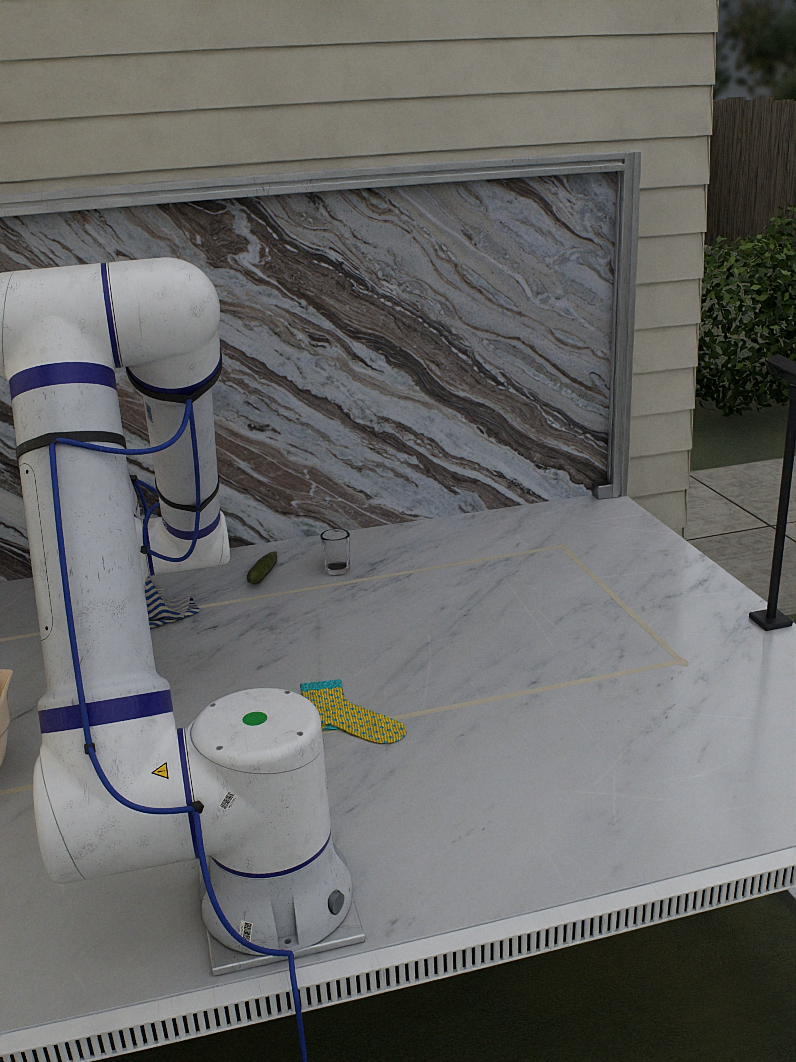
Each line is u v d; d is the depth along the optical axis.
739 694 1.765
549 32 2.246
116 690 1.183
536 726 1.709
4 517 2.265
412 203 2.239
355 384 2.361
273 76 2.131
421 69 2.206
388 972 1.268
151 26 2.032
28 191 2.087
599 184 2.332
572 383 2.503
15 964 1.278
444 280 2.323
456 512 2.554
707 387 5.203
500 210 2.295
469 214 2.281
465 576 2.237
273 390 2.317
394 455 2.453
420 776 1.600
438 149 2.277
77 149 2.080
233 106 2.127
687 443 2.748
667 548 2.320
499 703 1.777
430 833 1.476
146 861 1.191
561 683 1.826
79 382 1.241
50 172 2.079
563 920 1.313
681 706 1.741
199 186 2.075
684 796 1.523
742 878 1.367
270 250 2.199
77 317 1.249
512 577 2.222
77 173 2.094
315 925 1.266
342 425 2.391
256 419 2.332
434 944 1.287
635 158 2.290
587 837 1.452
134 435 2.273
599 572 2.225
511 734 1.691
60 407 1.228
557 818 1.493
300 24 2.106
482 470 2.529
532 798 1.537
